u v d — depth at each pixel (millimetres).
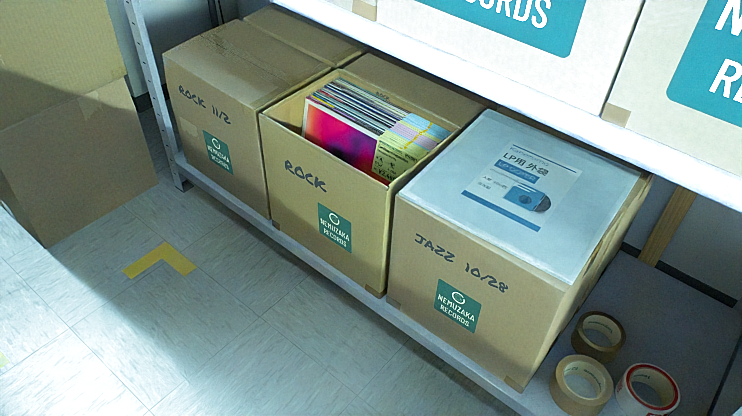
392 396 1215
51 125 1316
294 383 1228
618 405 1102
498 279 970
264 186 1336
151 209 1582
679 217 1309
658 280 1328
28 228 1457
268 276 1431
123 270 1426
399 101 1233
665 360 1177
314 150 1111
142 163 1574
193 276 1422
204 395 1201
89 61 1312
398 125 1189
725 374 1181
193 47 1353
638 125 650
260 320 1338
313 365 1260
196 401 1190
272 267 1452
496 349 1085
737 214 1249
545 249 932
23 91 1227
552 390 1103
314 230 1282
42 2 1173
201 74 1269
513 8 673
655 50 594
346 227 1184
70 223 1484
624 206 1028
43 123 1299
